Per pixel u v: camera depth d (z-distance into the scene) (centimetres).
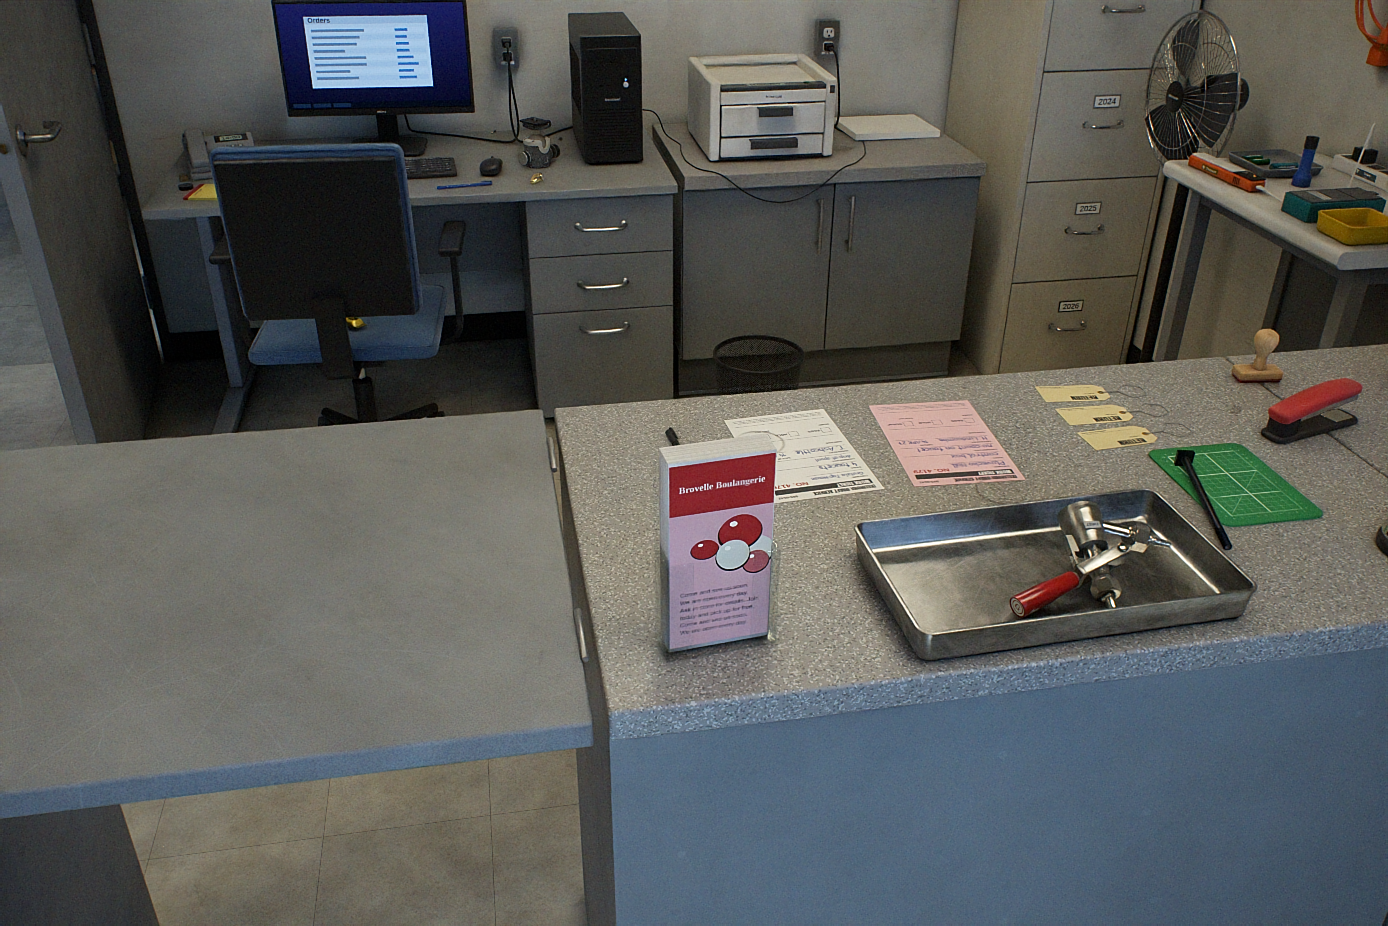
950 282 366.3
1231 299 334.6
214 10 346.7
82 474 144.3
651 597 123.0
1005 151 359.3
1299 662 125.2
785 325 363.4
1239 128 324.7
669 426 155.9
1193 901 142.7
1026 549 130.4
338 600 122.3
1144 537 124.2
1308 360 174.8
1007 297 370.2
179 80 354.3
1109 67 339.0
